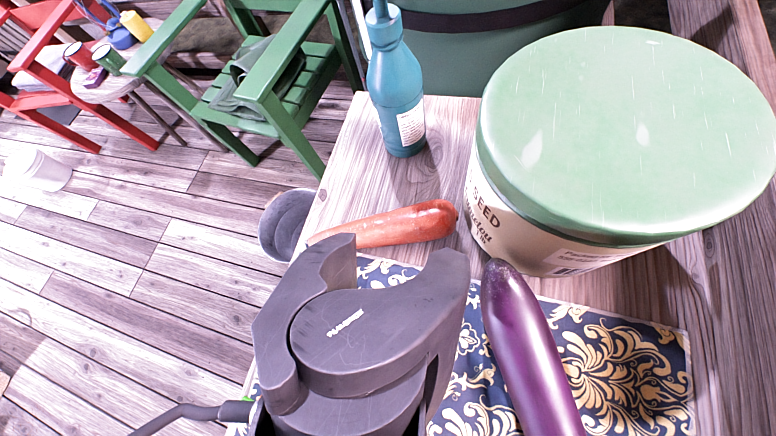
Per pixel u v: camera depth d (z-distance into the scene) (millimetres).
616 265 239
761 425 226
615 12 1385
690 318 215
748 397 240
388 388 93
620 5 1396
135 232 1426
